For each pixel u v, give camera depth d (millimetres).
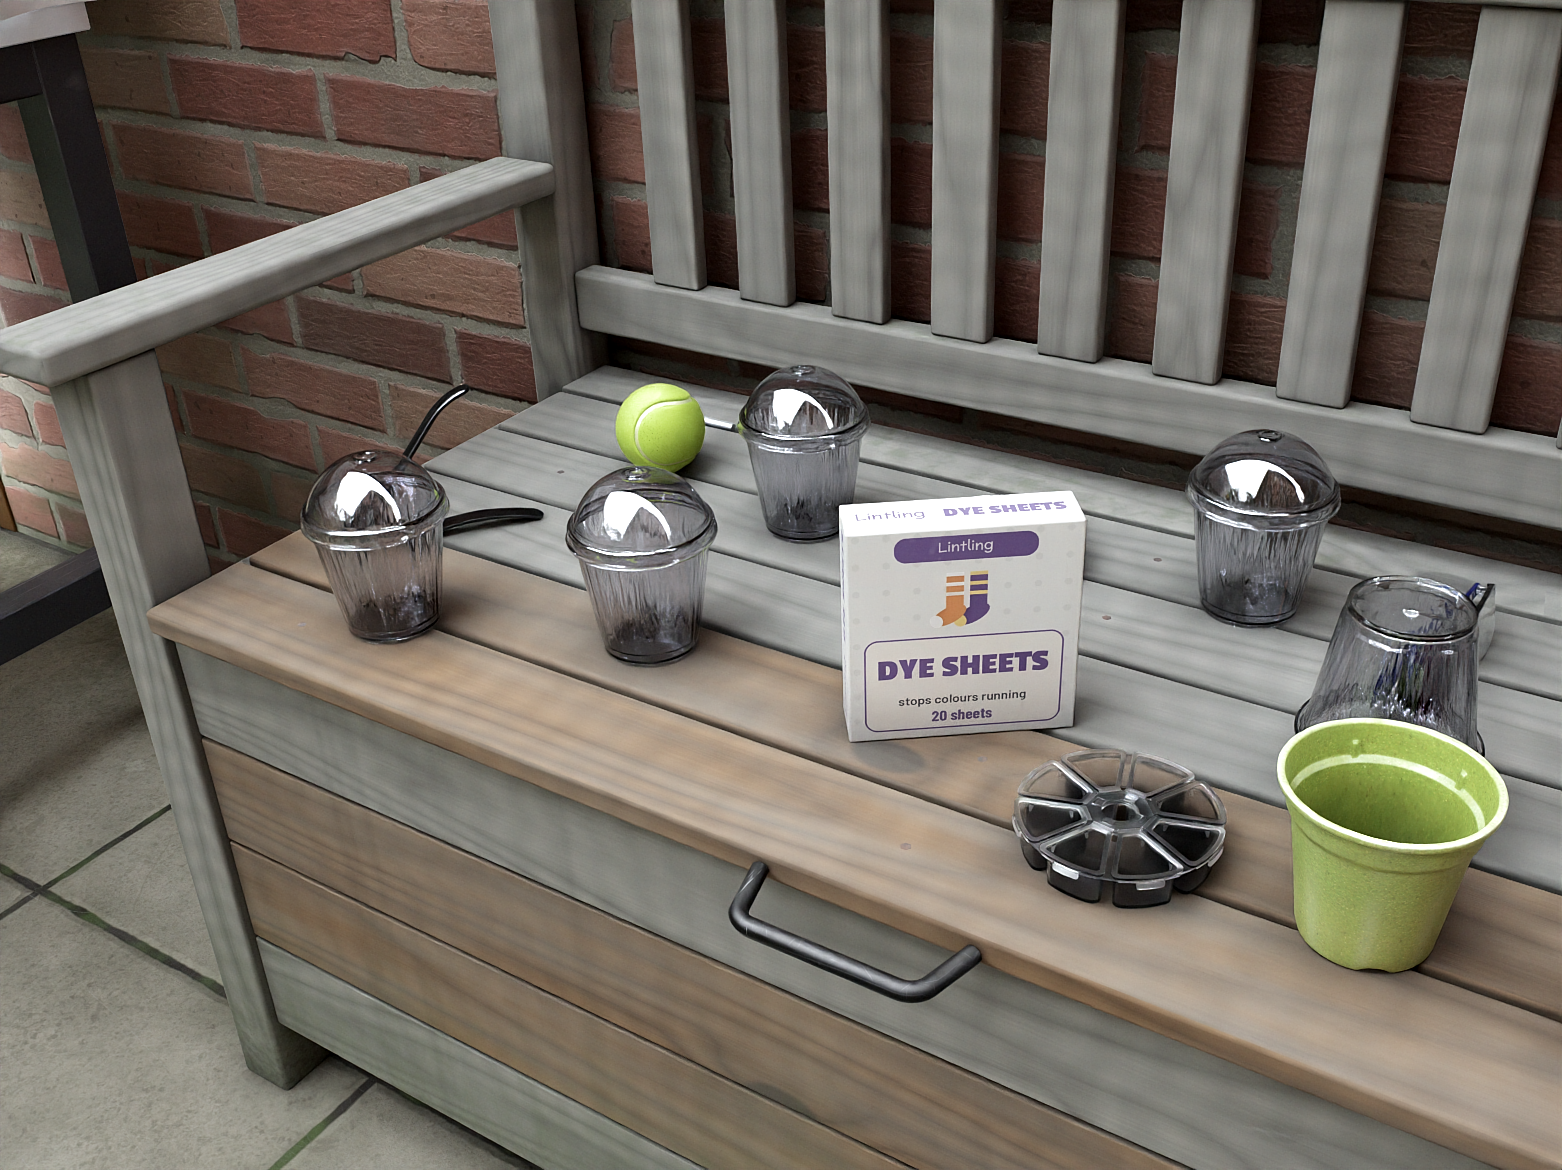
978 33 1021
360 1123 1223
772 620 977
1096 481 1131
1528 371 970
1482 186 895
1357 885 664
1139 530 1063
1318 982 689
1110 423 1087
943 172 1079
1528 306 953
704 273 1248
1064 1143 779
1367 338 1016
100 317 958
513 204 1215
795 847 783
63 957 1401
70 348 926
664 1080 955
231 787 1095
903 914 744
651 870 868
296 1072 1256
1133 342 1108
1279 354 1053
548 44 1213
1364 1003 677
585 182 1290
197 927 1429
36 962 1397
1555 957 697
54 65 1406
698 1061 925
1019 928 726
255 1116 1233
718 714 889
